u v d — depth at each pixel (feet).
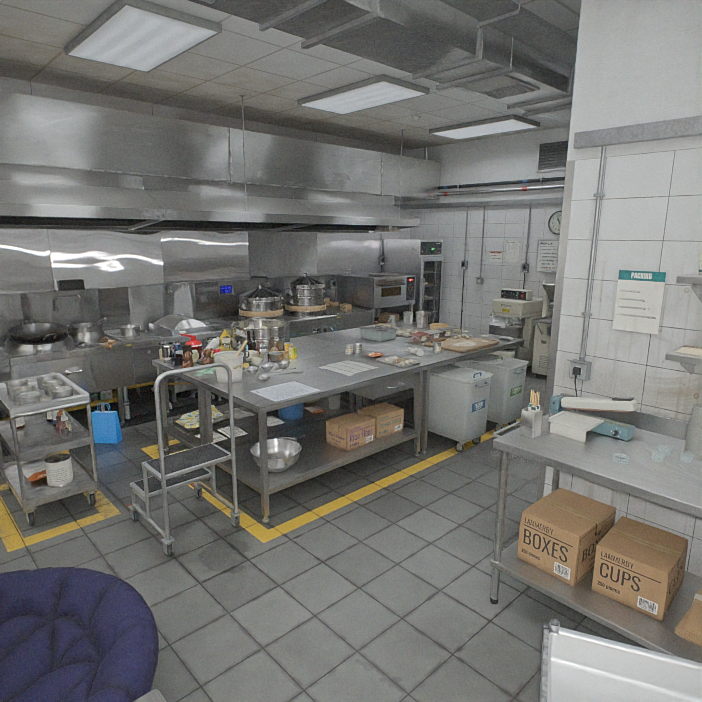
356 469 13.468
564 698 4.208
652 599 7.147
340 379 12.222
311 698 6.800
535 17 9.443
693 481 6.659
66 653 6.737
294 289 21.420
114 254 18.374
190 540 10.291
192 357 13.429
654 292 8.075
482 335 17.778
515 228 24.186
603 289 8.677
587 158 8.569
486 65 10.633
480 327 26.347
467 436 14.294
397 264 26.954
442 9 9.209
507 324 23.535
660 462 7.215
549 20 11.129
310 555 9.837
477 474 13.235
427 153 27.030
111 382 15.985
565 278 9.122
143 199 16.279
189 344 13.265
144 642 6.336
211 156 18.196
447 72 11.106
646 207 8.034
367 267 27.016
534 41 10.375
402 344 16.214
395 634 7.903
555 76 12.163
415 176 25.529
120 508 11.471
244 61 13.905
